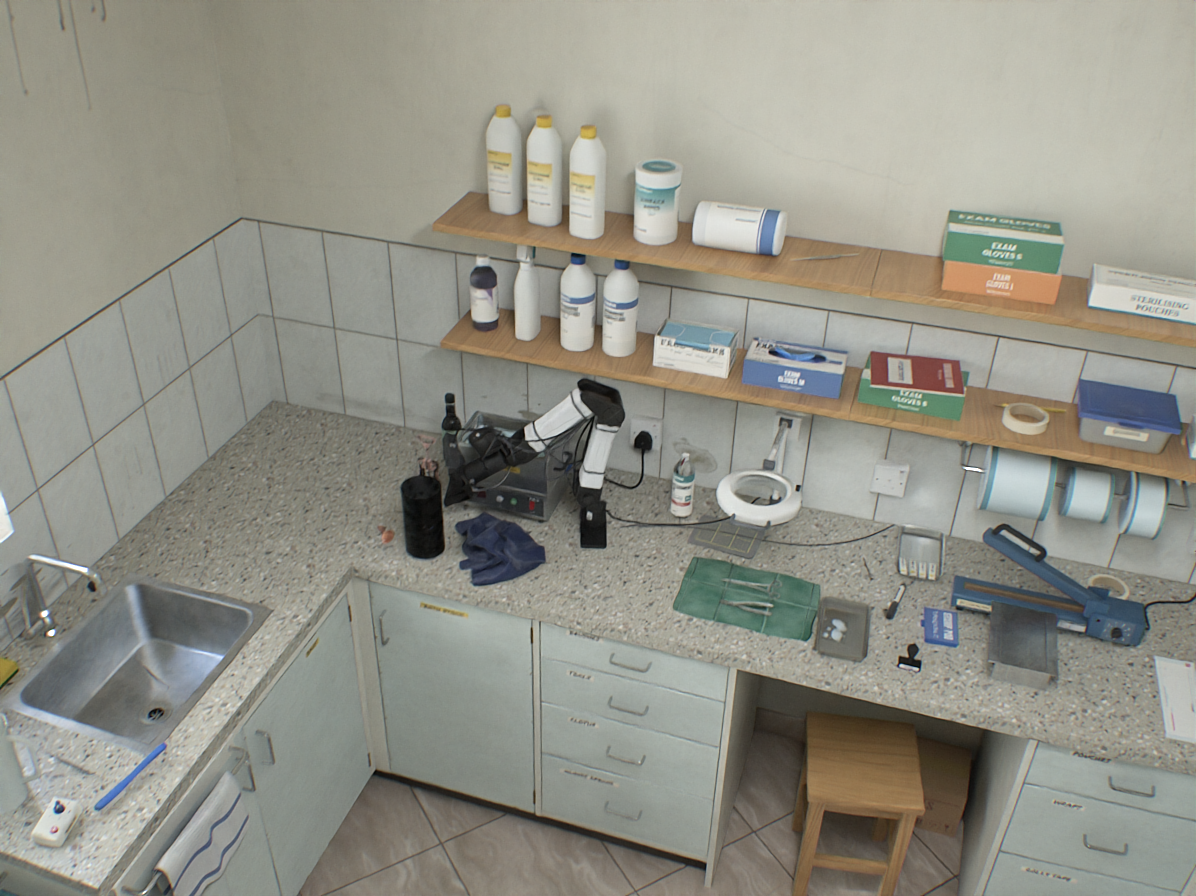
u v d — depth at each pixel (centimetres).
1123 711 249.3
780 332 284.6
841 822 332.8
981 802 305.0
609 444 285.2
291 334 335.6
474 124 281.8
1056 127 239.5
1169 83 227.5
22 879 217.6
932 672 258.8
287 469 321.5
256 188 312.7
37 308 251.2
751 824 331.7
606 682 283.6
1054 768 252.7
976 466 287.4
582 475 290.1
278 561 287.7
